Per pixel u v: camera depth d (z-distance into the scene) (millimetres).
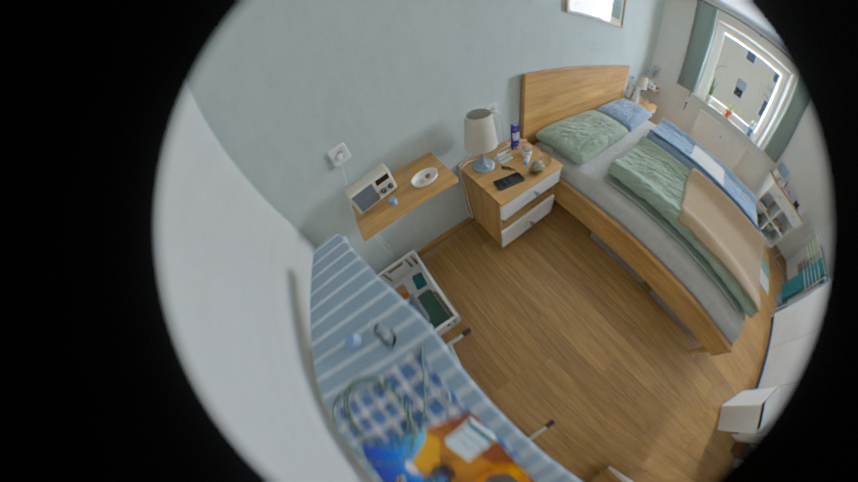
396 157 842
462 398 288
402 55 536
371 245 1067
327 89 442
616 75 1395
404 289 1288
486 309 1211
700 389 640
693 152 1137
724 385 553
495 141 921
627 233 994
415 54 563
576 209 1249
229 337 120
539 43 823
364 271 440
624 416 719
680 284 791
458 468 194
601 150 1162
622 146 1299
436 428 248
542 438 727
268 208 477
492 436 235
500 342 1093
